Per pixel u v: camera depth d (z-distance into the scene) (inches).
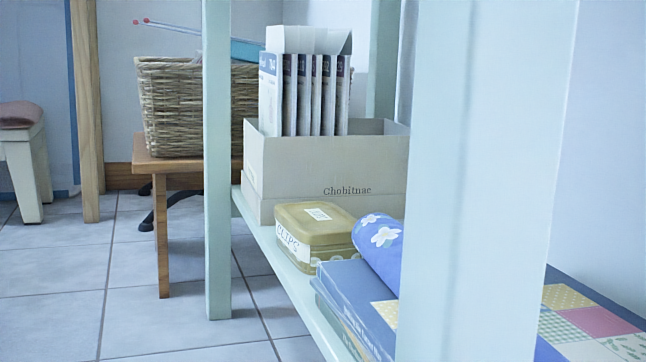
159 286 40.21
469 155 7.02
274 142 28.37
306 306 20.47
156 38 66.09
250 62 40.22
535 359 11.50
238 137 39.82
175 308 39.11
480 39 6.71
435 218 7.66
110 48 64.89
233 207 36.80
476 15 6.65
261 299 40.96
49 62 61.90
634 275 20.80
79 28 51.81
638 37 20.25
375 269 18.79
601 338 15.80
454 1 7.00
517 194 7.37
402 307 8.76
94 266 45.68
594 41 22.22
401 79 38.78
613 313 17.35
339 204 29.85
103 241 51.30
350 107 48.41
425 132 7.84
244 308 39.48
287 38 30.47
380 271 18.16
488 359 7.84
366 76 44.74
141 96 37.64
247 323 37.41
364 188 30.16
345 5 48.66
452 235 7.28
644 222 20.30
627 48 20.73
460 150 7.03
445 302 7.51
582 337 15.82
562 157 24.17
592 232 22.69
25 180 53.68
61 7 61.48
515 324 7.84
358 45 46.13
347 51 29.39
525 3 6.78
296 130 30.24
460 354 7.68
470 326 7.62
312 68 28.91
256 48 46.25
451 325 7.53
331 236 22.88
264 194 28.81
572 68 23.42
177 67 37.01
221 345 34.73
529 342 7.99
